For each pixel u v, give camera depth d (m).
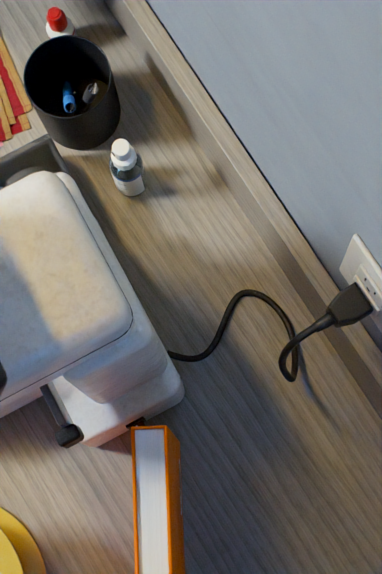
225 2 0.780
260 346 1.074
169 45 1.031
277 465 1.052
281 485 1.048
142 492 0.857
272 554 1.036
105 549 1.042
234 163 1.007
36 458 1.061
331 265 0.963
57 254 0.764
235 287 1.086
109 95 1.038
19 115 1.127
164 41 1.032
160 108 1.125
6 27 1.147
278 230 0.993
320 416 1.059
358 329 0.973
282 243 0.999
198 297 1.086
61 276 0.761
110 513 1.048
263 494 1.047
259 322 1.079
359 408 1.059
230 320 1.080
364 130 0.653
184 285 1.088
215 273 1.090
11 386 0.759
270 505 1.045
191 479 1.052
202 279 1.089
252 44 0.778
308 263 0.986
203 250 1.095
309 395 1.063
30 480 1.057
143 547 0.848
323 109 0.707
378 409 1.035
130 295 0.813
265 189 1.001
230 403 1.064
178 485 0.992
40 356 0.752
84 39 1.038
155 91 1.128
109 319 0.756
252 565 1.035
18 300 0.758
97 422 0.977
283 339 1.075
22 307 0.757
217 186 1.107
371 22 0.542
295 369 1.039
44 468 1.059
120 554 1.041
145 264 1.094
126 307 0.766
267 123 0.876
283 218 0.995
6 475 1.058
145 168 1.113
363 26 0.556
